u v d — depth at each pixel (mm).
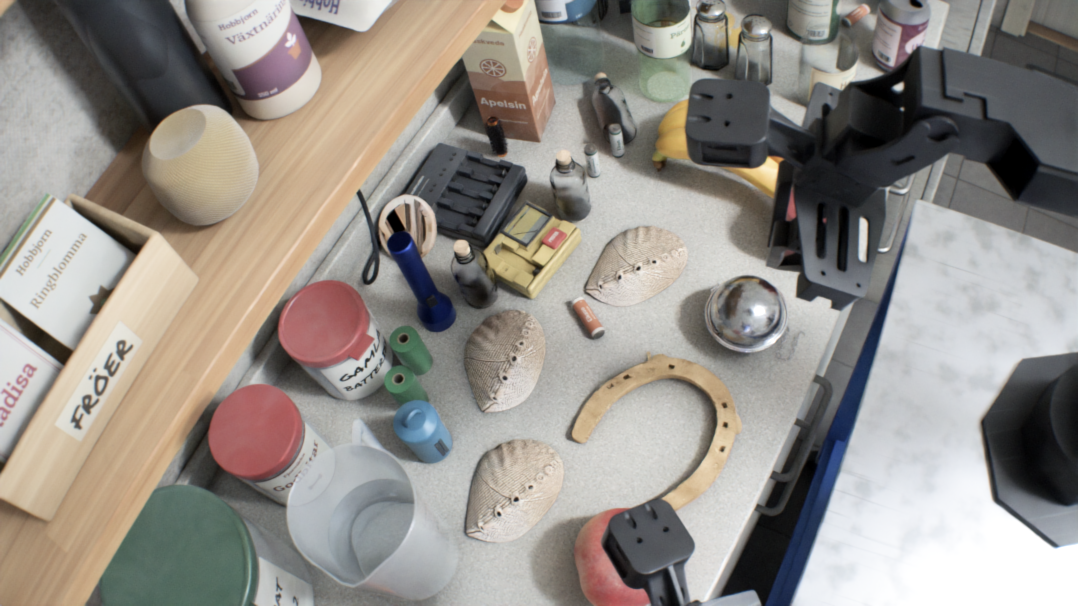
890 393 824
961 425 795
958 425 795
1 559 489
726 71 1071
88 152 623
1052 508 727
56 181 604
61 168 604
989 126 402
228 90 660
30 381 510
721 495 818
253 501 886
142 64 542
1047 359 800
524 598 799
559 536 823
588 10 996
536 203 1014
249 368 920
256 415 804
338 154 605
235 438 795
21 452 460
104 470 511
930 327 850
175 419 522
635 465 847
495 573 814
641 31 962
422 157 1051
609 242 974
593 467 852
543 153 1048
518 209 980
